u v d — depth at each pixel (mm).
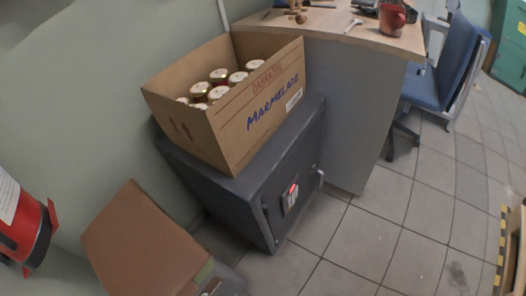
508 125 952
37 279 205
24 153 281
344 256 783
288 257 830
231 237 933
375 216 868
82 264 446
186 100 532
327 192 1006
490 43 1286
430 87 725
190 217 918
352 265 748
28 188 301
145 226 422
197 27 595
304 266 791
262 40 584
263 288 754
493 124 1012
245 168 495
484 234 595
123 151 546
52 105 324
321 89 678
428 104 681
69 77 340
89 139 441
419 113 1245
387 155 1026
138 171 614
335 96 662
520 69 944
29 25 193
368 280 688
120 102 488
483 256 527
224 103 363
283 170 546
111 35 389
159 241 394
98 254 378
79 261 444
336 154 859
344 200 959
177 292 320
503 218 579
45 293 197
